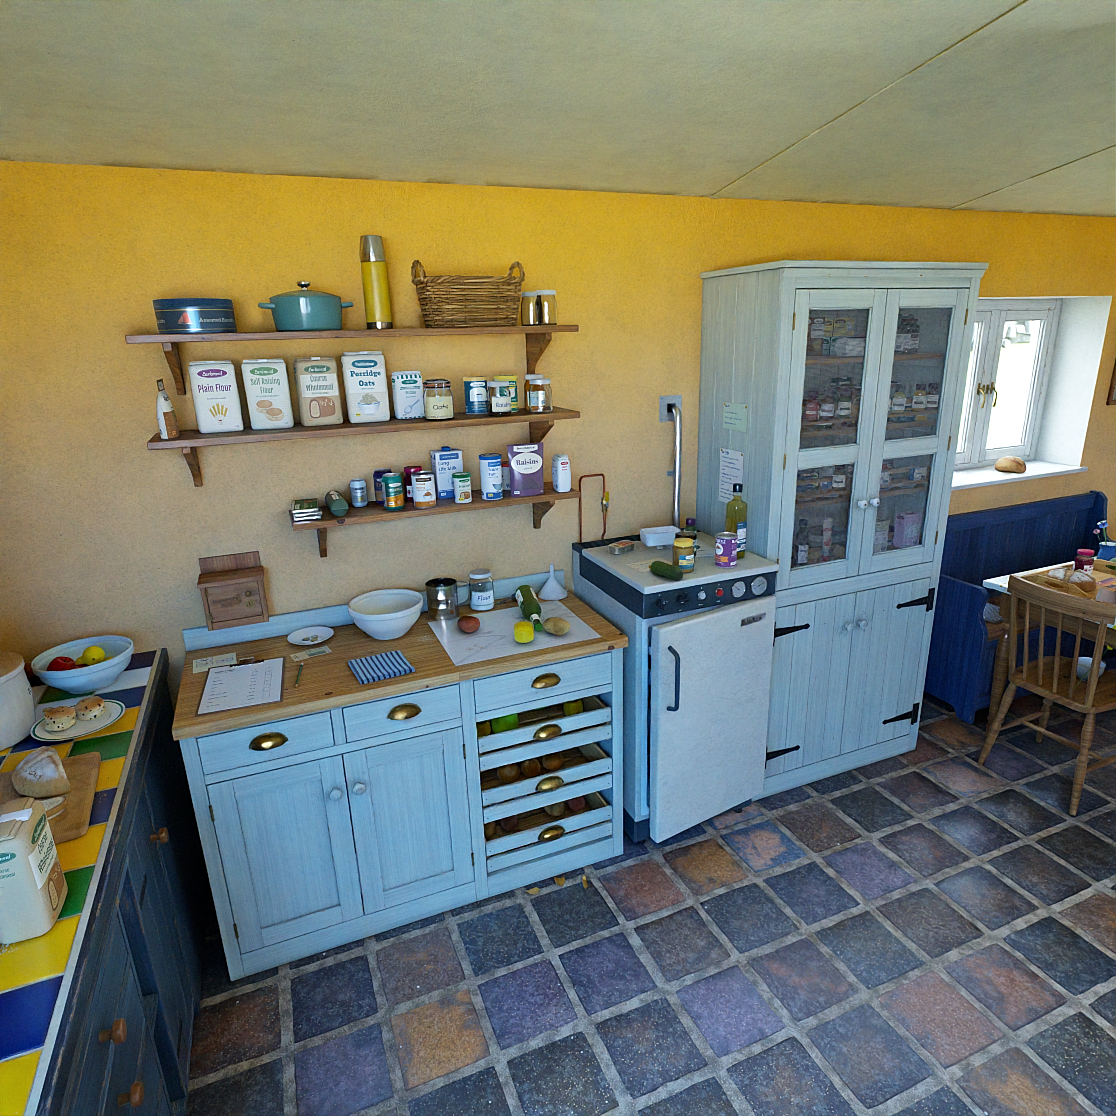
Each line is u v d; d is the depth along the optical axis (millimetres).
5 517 2097
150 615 2319
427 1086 1872
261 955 2207
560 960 2234
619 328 2682
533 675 2317
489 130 1959
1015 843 2683
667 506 2976
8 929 1193
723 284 2643
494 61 1614
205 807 2015
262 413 2171
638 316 2699
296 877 2191
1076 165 2697
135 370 2124
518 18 1461
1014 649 2952
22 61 1460
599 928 2348
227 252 2134
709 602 2451
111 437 2146
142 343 2113
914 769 3143
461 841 2381
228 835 2063
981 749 3272
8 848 1160
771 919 2366
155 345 2127
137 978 1514
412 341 2407
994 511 3715
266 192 2132
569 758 2743
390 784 2231
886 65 1795
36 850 1203
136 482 2203
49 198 1943
